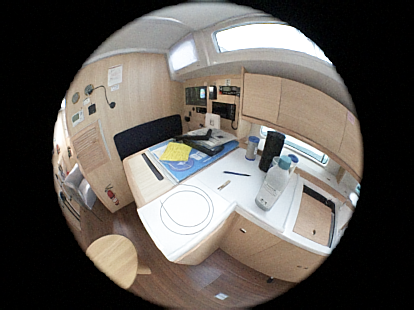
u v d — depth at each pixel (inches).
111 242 16.68
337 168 15.32
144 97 37.00
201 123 49.55
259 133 35.35
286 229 10.22
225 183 18.20
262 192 13.14
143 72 30.35
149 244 32.44
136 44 16.38
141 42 16.44
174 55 29.74
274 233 10.83
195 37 18.17
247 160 24.46
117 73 21.90
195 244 10.38
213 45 18.64
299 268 6.69
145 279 15.87
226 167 22.41
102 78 17.69
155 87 38.24
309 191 16.10
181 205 14.92
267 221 11.49
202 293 14.96
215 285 18.79
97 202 42.10
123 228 35.22
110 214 39.16
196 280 20.95
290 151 28.12
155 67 32.67
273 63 14.00
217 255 31.44
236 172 21.11
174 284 17.75
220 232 15.55
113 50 11.68
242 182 18.84
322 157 20.33
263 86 20.76
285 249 9.80
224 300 10.77
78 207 28.32
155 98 40.96
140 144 41.92
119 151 35.28
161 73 36.36
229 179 19.55
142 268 17.80
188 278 21.52
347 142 7.77
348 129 6.57
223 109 37.49
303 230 8.97
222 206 14.91
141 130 40.40
